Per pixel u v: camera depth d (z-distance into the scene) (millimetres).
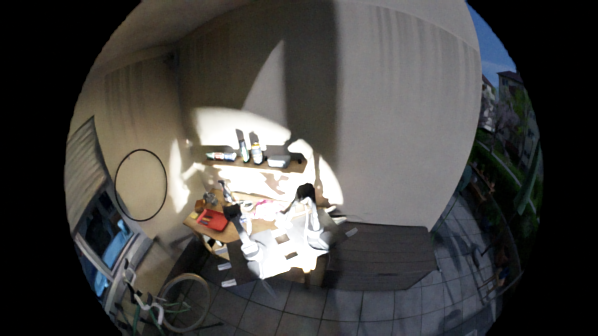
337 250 1246
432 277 1261
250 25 696
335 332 999
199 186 1722
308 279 1237
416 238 1220
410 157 1011
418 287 1223
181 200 1429
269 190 1532
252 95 1036
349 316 1141
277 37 748
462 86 549
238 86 1009
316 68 845
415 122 861
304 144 1178
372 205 1346
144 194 921
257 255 936
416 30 470
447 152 878
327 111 999
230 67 922
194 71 960
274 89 983
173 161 1278
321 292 1421
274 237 1190
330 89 908
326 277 1238
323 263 1734
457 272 1138
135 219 775
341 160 1180
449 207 2201
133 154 761
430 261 974
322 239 1065
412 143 950
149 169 973
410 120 867
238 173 1509
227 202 1520
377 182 1205
